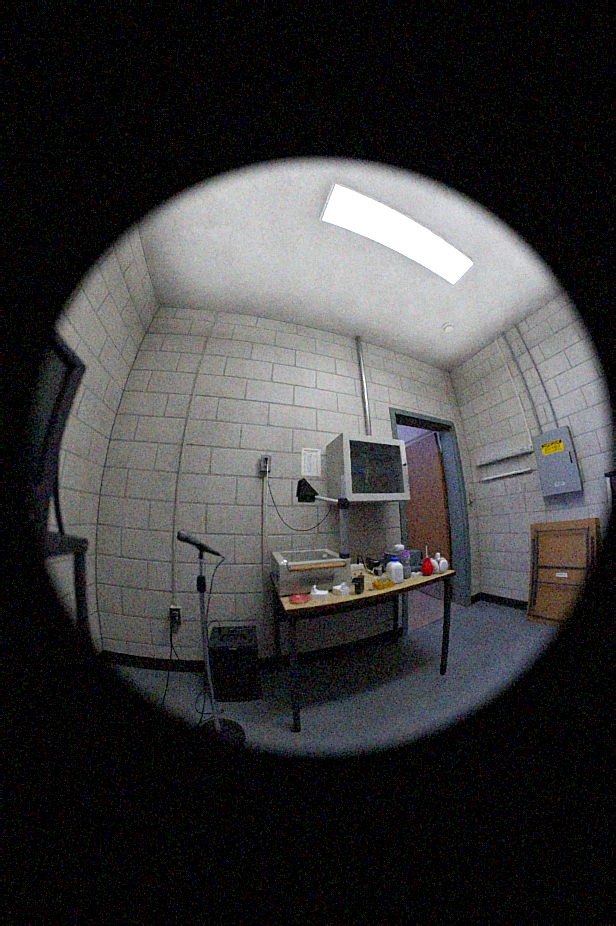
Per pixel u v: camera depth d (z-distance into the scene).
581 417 1.154
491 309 1.570
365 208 0.894
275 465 1.565
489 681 0.761
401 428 3.670
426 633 1.503
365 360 2.142
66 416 0.348
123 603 0.974
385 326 1.986
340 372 1.984
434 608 1.963
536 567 1.305
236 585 1.269
